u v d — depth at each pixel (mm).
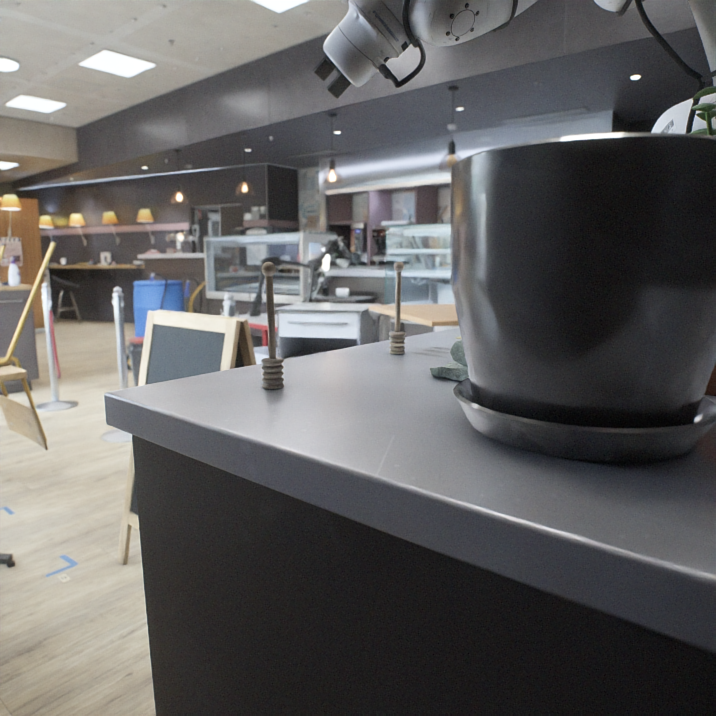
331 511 312
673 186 262
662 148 259
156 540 463
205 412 410
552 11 3884
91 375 5445
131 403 444
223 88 6327
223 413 408
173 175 9187
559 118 5650
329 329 2755
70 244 10524
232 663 413
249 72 6010
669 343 283
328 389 485
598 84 4545
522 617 251
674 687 211
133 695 1401
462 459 313
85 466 3009
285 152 7528
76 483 2775
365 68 584
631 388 292
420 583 287
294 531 346
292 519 346
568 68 4178
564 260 280
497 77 4415
